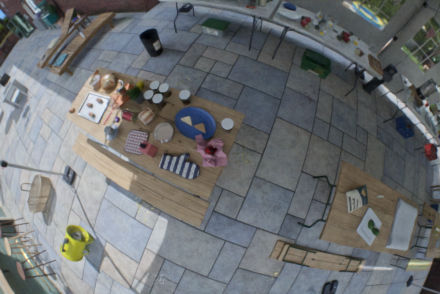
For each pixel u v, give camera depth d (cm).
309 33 152.5
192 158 112.0
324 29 143.2
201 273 153.0
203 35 241.6
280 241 161.2
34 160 181.0
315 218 169.6
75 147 142.3
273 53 232.1
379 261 143.3
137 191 132.9
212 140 109.4
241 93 210.3
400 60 145.1
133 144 113.0
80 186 174.7
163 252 158.7
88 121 119.2
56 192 169.7
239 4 158.9
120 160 139.8
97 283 137.1
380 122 206.1
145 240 161.7
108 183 177.9
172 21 255.9
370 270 140.8
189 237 164.8
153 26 253.5
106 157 140.3
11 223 134.6
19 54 312.4
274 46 237.0
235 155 189.2
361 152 191.4
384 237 92.1
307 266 147.4
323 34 148.9
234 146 191.9
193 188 106.9
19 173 171.6
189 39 238.9
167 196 132.6
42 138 192.5
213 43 235.6
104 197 173.3
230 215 171.9
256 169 185.8
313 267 149.9
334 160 188.2
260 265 155.9
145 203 173.4
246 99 208.0
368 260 146.7
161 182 135.6
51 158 183.5
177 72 219.3
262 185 180.7
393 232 90.4
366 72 220.4
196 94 209.3
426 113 128.4
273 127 198.6
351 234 96.1
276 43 239.4
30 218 150.7
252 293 145.1
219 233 166.6
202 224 169.0
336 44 149.9
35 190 152.9
